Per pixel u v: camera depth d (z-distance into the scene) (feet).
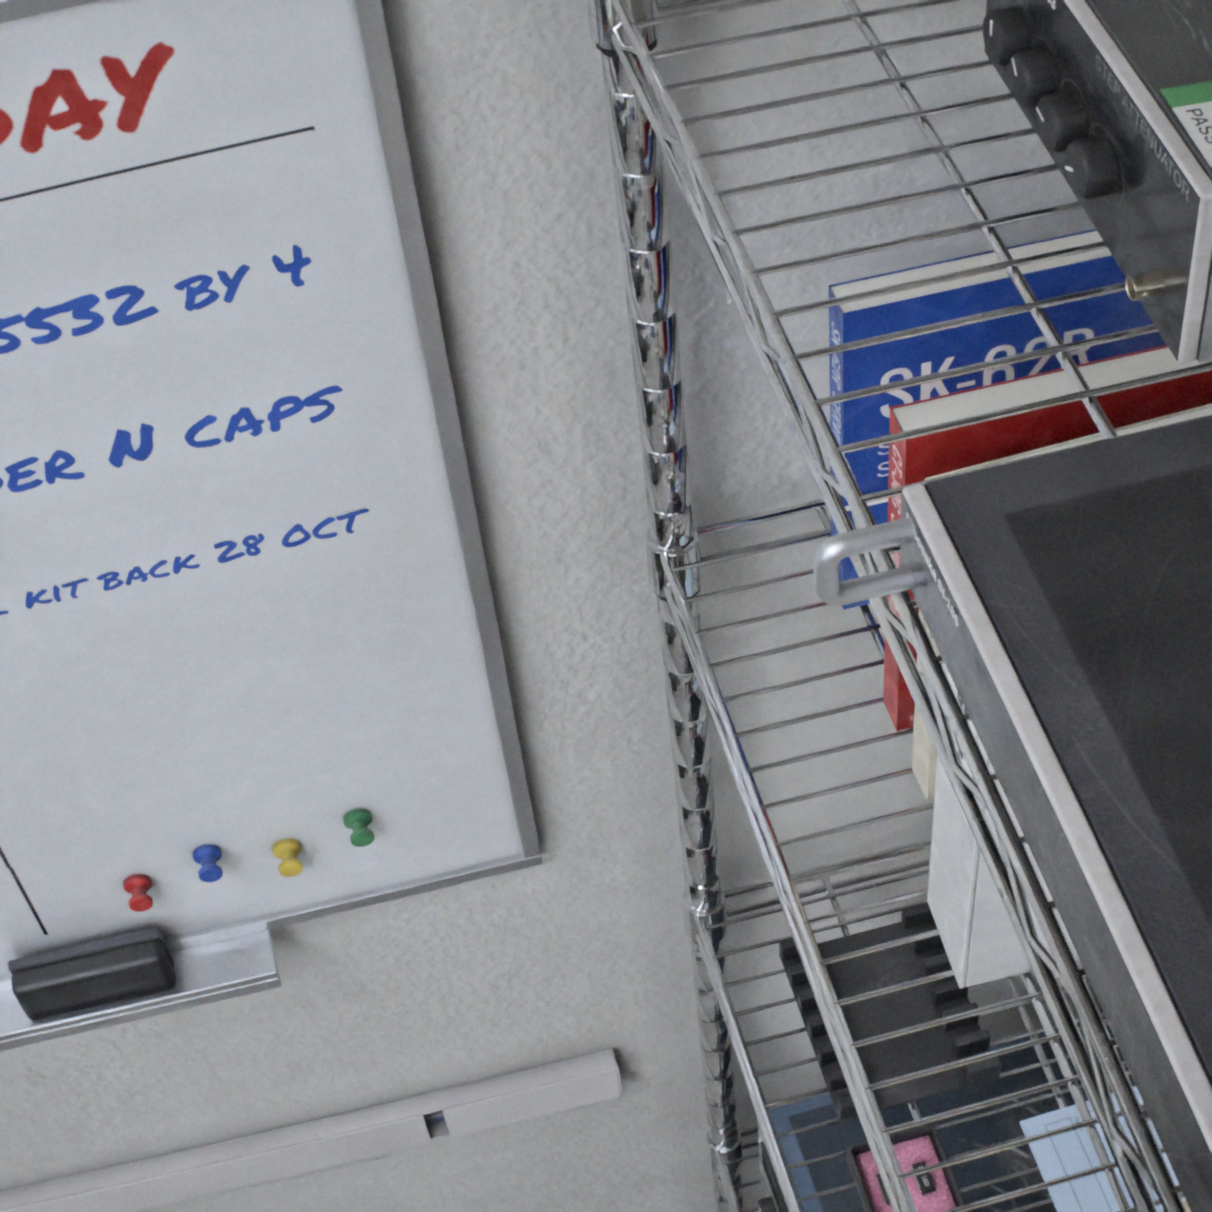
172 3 3.220
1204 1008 1.903
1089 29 2.584
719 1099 5.997
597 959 5.594
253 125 3.423
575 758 4.929
